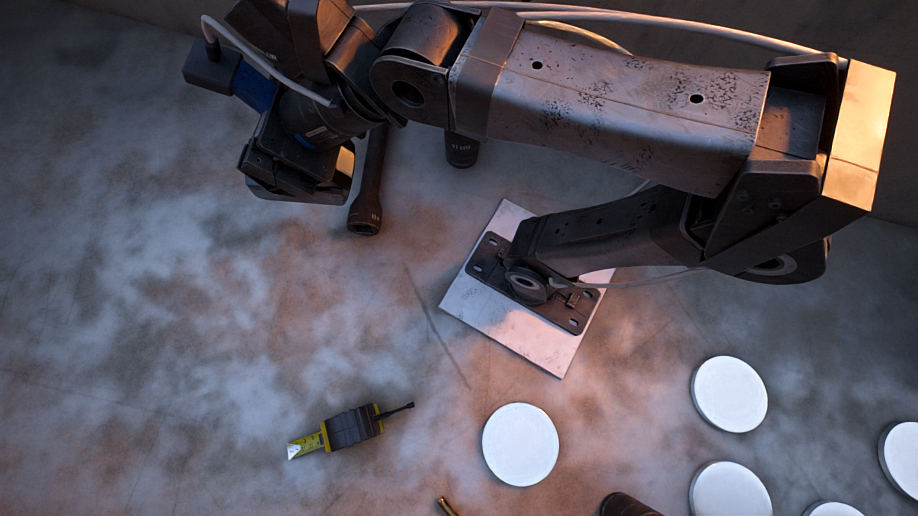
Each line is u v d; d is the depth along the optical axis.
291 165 0.389
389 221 0.659
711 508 0.535
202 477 0.537
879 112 0.212
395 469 0.547
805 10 0.431
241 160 0.385
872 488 0.557
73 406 0.559
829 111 0.240
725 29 0.236
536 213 0.671
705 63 0.519
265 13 0.278
